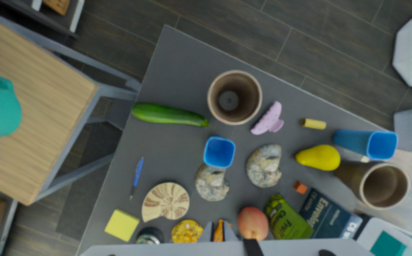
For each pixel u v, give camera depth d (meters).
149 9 1.210
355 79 1.296
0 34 0.365
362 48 1.264
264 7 1.217
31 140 0.398
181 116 0.365
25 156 0.403
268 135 0.414
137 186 0.429
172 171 0.424
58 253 1.476
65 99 0.386
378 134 0.344
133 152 0.416
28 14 0.881
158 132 0.410
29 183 0.413
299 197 0.438
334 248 0.062
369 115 1.336
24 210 1.416
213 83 0.298
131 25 1.224
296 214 0.349
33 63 0.374
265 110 0.405
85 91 0.384
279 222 0.365
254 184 0.423
